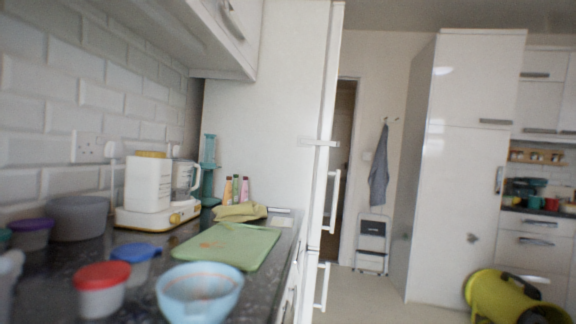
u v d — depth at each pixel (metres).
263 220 0.899
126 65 0.798
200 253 0.554
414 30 2.527
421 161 2.048
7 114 0.517
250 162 1.188
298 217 0.990
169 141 1.052
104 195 0.762
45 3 0.565
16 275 0.402
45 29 0.573
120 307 0.370
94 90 0.695
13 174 0.537
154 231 0.673
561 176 2.431
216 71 1.144
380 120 2.614
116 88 0.771
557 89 2.138
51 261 0.483
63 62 0.610
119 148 0.754
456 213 2.023
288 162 1.165
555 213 1.918
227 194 0.972
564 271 1.942
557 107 2.142
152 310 0.369
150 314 0.361
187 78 1.150
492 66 1.957
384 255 2.573
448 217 2.031
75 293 0.394
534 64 2.153
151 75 0.912
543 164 2.417
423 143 2.044
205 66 1.103
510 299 1.658
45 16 0.567
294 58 1.147
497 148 1.970
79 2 0.636
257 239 0.676
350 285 2.309
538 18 2.188
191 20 0.700
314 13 1.129
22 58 0.535
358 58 2.639
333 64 1.126
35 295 0.383
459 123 1.999
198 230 0.727
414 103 2.344
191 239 0.631
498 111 1.961
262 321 0.368
